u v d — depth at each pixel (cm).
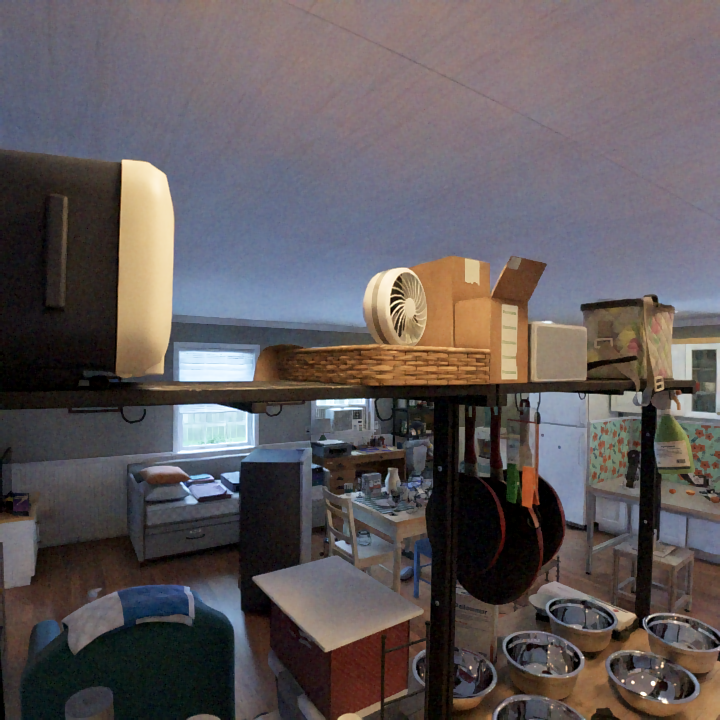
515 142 111.7
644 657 130.5
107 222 48.7
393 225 181.0
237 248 218.4
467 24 72.2
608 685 130.3
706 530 415.5
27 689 153.6
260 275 283.6
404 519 326.8
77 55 79.1
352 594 111.5
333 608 104.7
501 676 136.0
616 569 341.1
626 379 129.2
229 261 245.8
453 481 104.6
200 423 534.2
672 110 94.2
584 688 129.4
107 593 356.0
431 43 77.0
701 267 239.7
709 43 73.0
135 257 49.7
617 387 120.5
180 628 182.7
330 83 89.1
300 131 108.2
